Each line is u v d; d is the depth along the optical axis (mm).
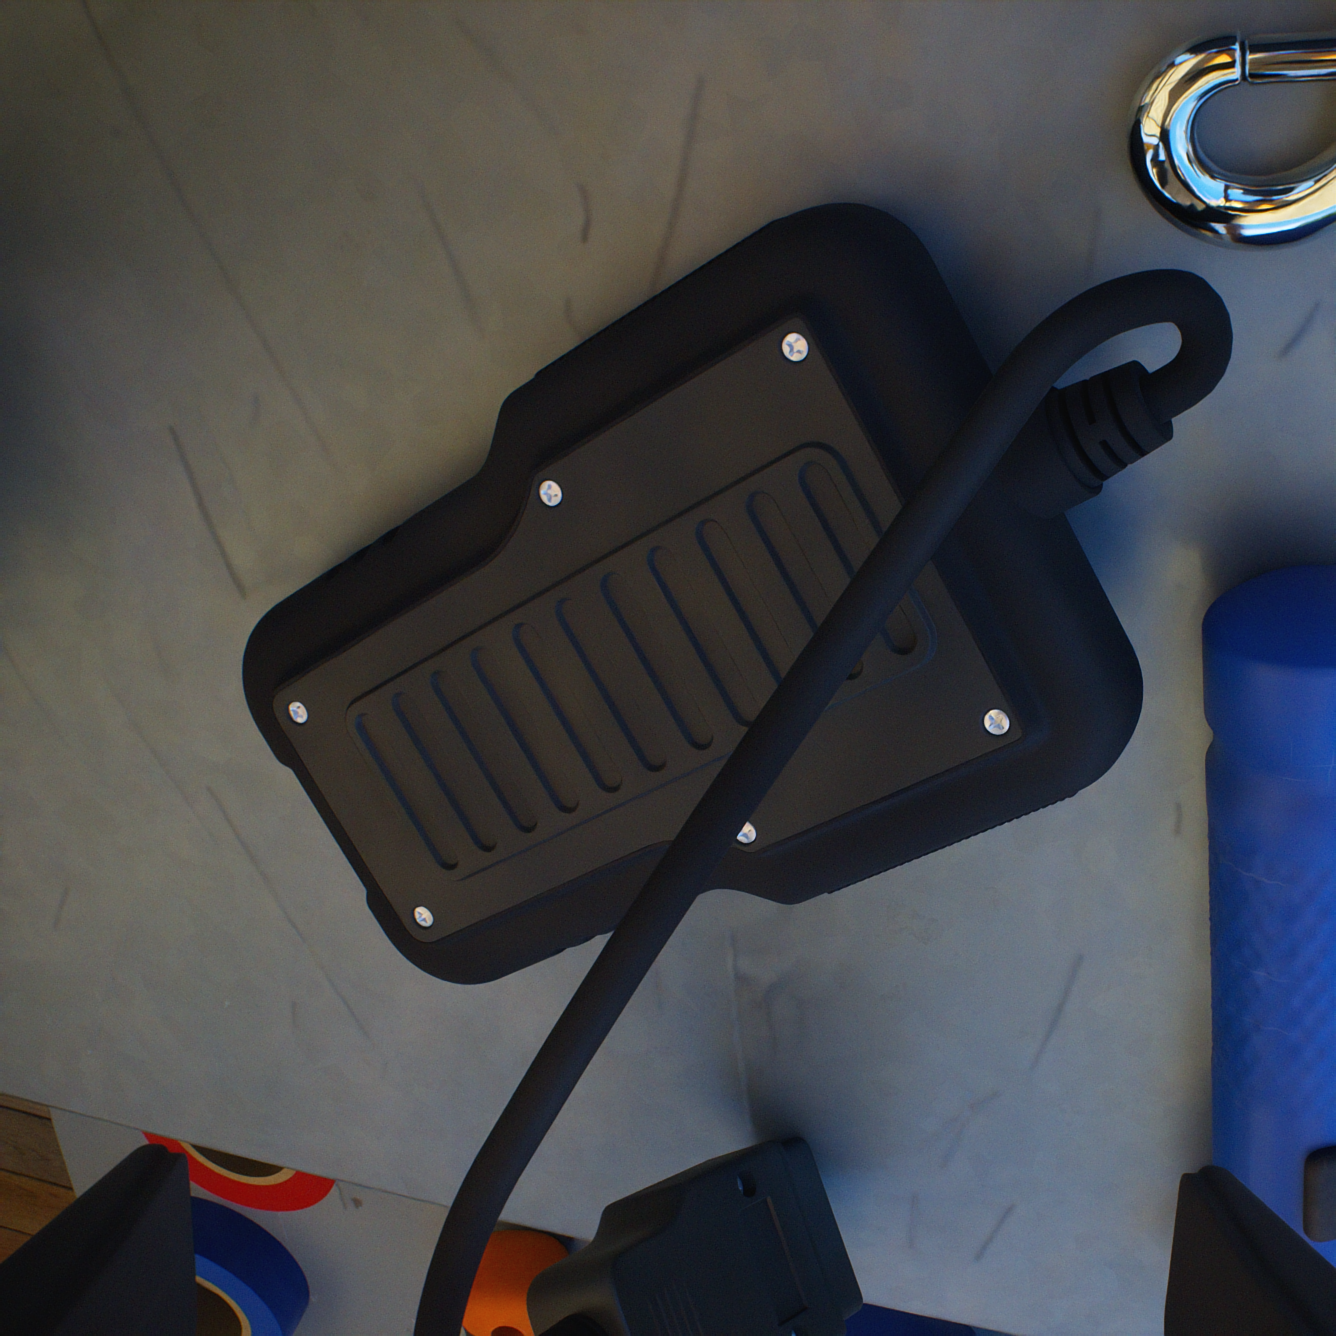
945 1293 341
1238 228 205
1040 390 193
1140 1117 303
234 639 278
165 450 259
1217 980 251
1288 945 236
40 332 250
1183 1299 106
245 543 266
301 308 241
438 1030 323
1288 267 213
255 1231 504
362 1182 355
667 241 226
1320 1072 246
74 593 278
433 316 238
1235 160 207
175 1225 97
